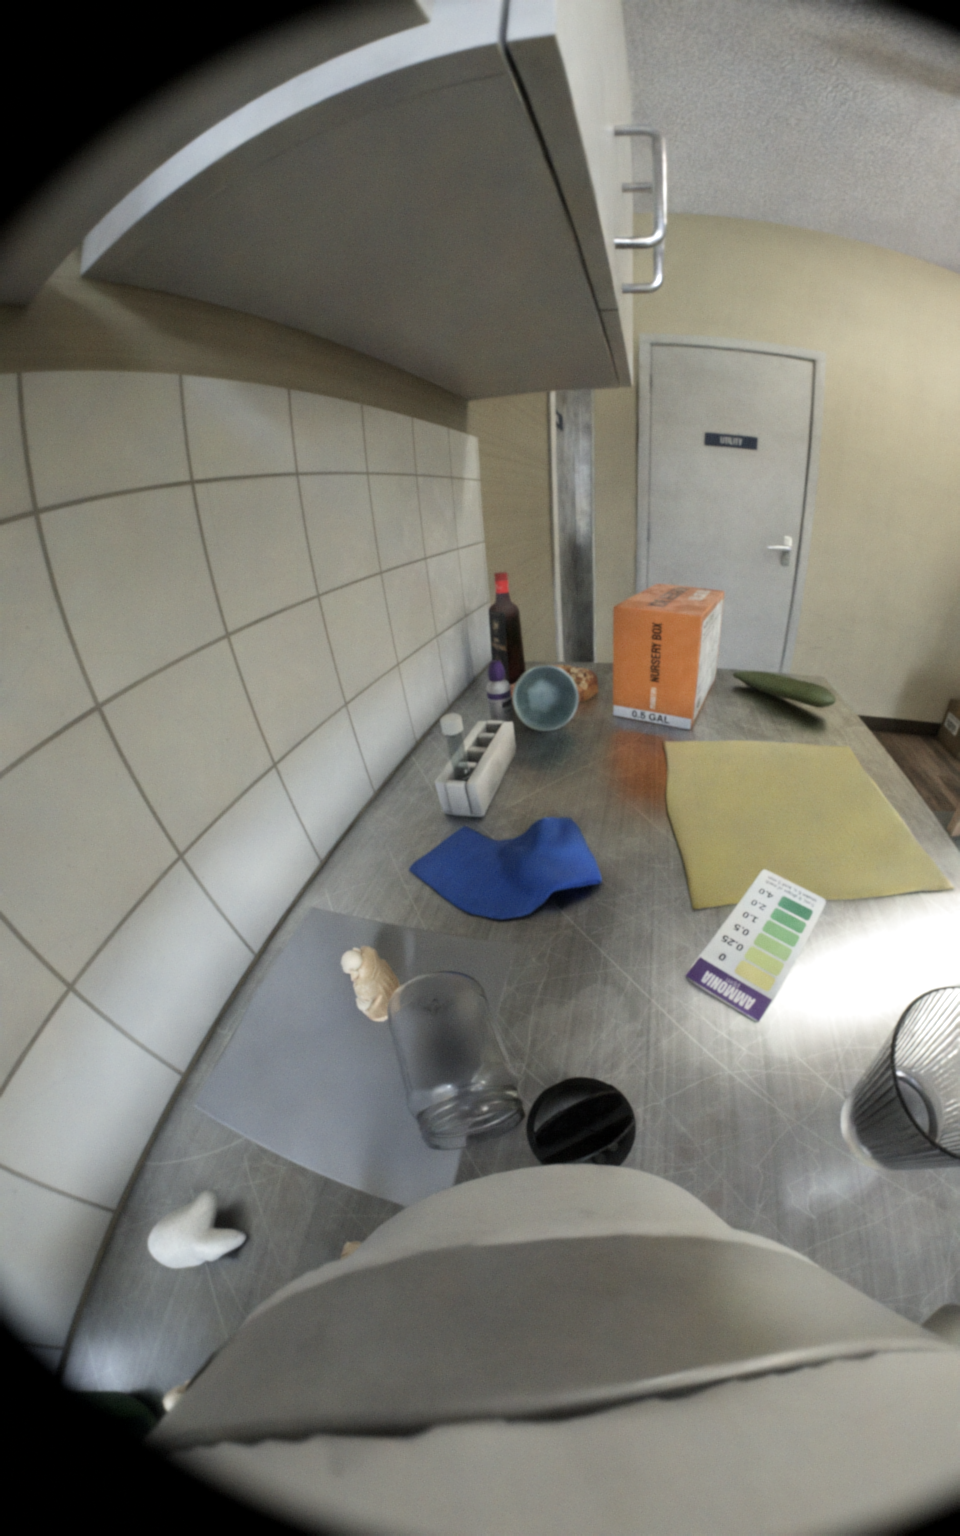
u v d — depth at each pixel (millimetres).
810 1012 244
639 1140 185
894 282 1083
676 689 536
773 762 491
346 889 329
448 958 277
